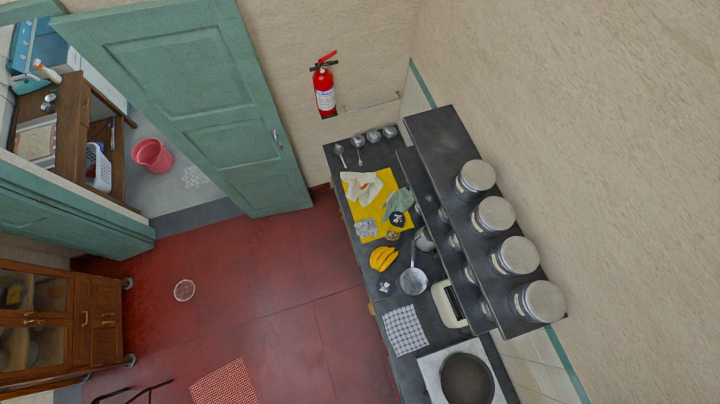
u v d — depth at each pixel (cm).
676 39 55.1
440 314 176.9
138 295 264.6
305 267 272.5
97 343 212.9
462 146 132.9
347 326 252.9
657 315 73.9
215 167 196.0
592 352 99.4
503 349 163.6
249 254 277.7
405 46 164.5
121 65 116.3
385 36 154.3
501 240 116.3
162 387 236.9
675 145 60.2
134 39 107.5
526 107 97.4
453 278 139.9
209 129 161.3
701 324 64.5
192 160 182.6
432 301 182.9
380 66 172.4
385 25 148.2
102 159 290.8
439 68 144.7
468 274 132.9
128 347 248.4
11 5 93.4
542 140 94.9
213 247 280.7
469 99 127.8
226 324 254.6
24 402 233.2
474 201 122.7
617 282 82.7
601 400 101.3
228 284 267.5
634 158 68.9
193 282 268.6
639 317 78.9
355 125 217.6
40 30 276.6
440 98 152.6
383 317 179.5
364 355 244.3
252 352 246.1
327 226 287.2
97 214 219.3
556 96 85.0
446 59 136.2
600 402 102.0
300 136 208.9
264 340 249.5
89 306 216.0
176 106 141.0
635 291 78.1
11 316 162.8
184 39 112.0
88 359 202.2
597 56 70.4
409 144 217.2
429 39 145.8
